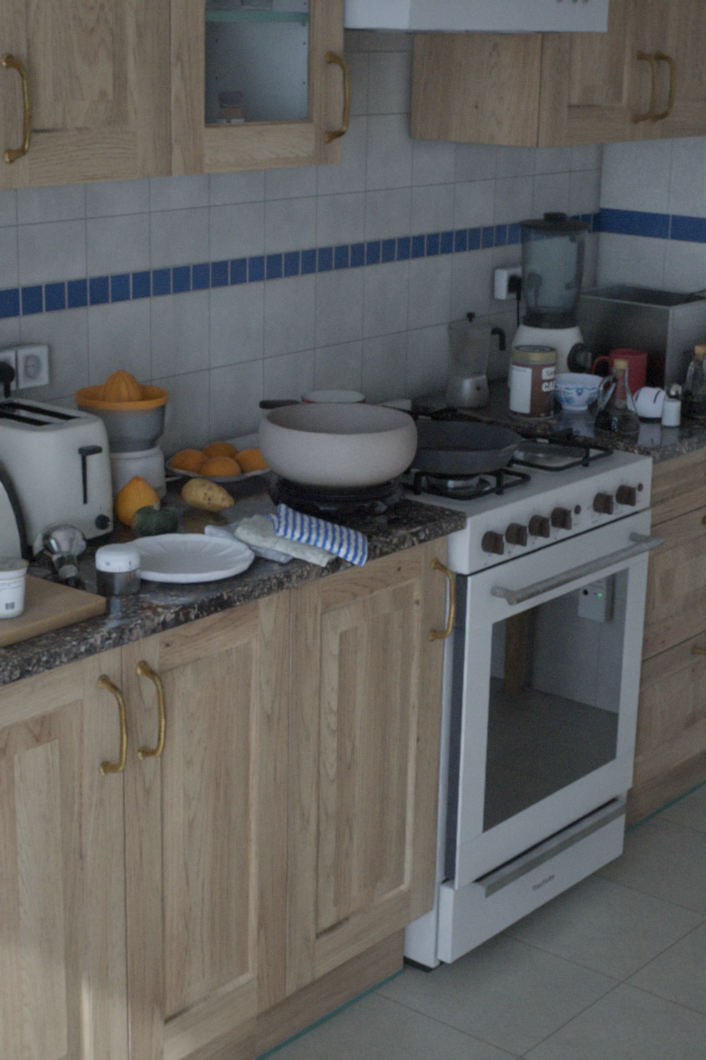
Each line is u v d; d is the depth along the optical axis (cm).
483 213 391.1
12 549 262.6
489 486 318.1
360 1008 317.2
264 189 335.7
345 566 275.3
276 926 285.9
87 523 272.1
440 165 375.9
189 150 272.2
